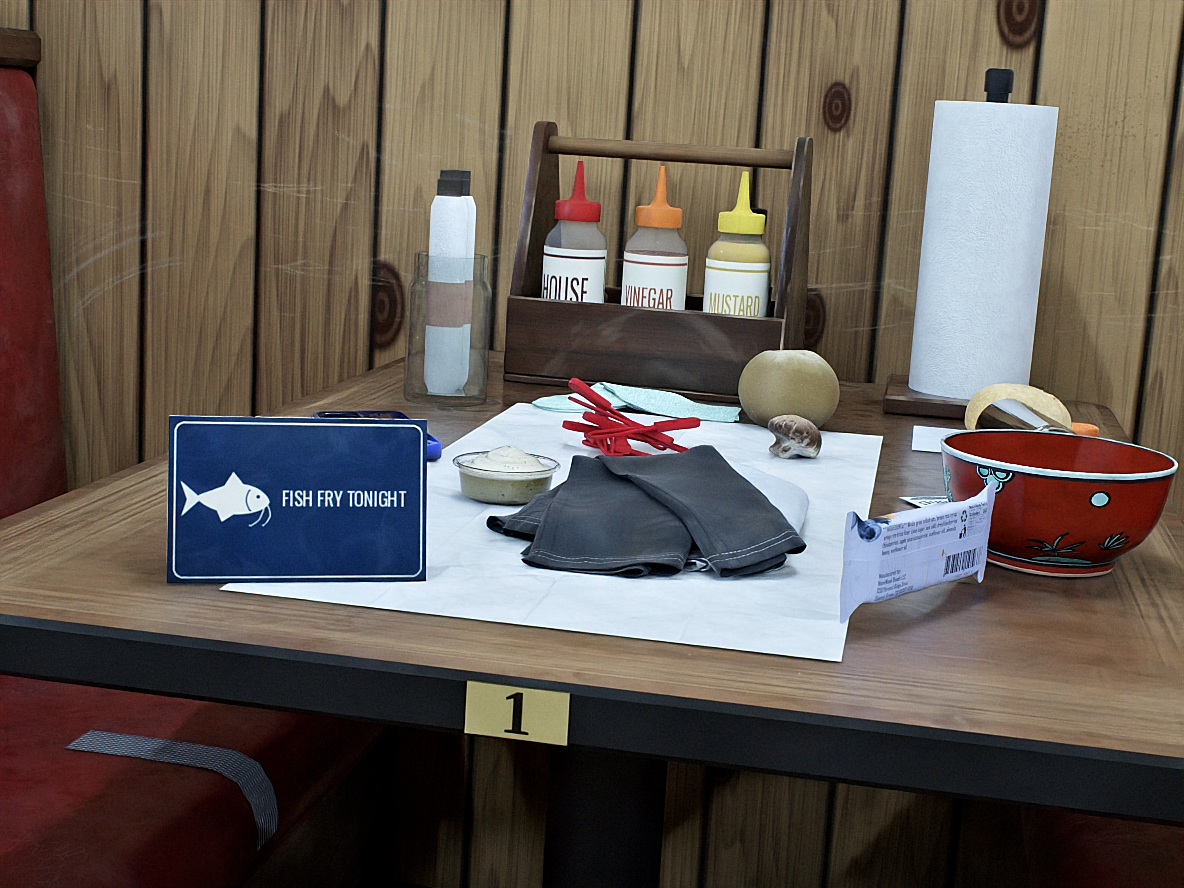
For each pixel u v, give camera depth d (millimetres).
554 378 1687
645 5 1826
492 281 1910
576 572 995
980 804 1903
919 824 1920
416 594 929
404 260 1926
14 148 1892
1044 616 967
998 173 1605
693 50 1825
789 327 1662
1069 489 1015
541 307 1677
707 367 1646
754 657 859
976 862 1915
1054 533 1028
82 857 1266
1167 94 1740
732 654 862
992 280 1623
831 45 1796
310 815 1740
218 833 1384
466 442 1366
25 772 1414
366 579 946
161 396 2012
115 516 1066
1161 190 1756
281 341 1971
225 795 1421
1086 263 1783
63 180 1990
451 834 2034
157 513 1080
